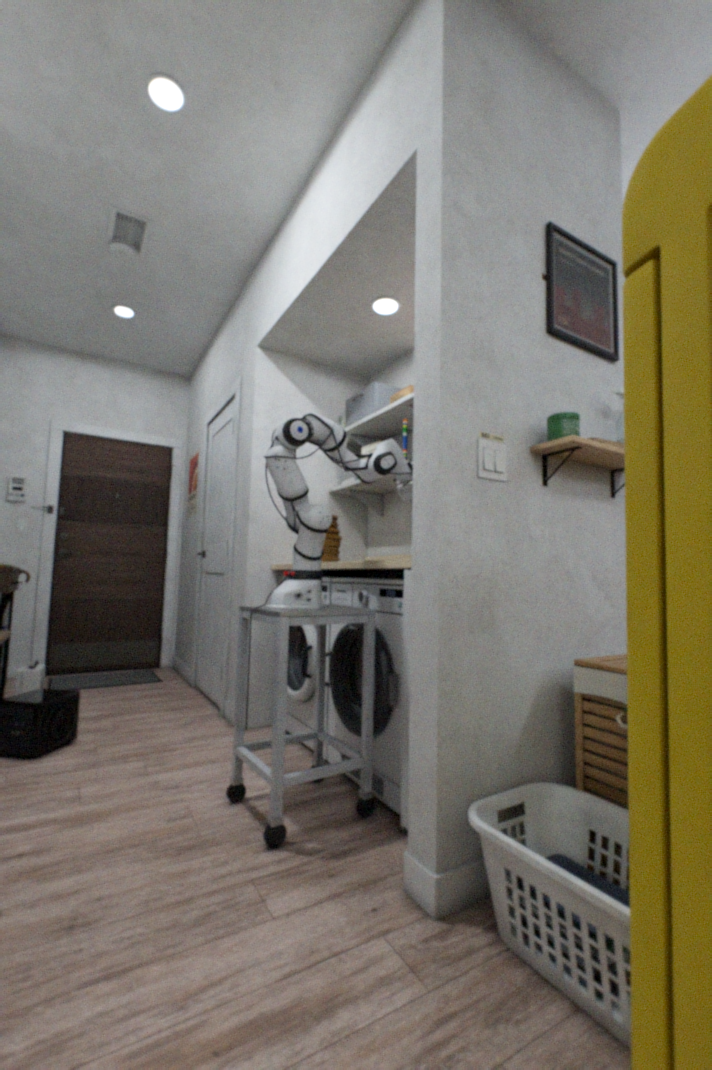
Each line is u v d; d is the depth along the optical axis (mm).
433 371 1364
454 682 1292
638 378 483
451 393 1355
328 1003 954
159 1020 910
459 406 1368
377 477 1984
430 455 1350
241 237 2699
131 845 1492
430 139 1451
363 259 2046
